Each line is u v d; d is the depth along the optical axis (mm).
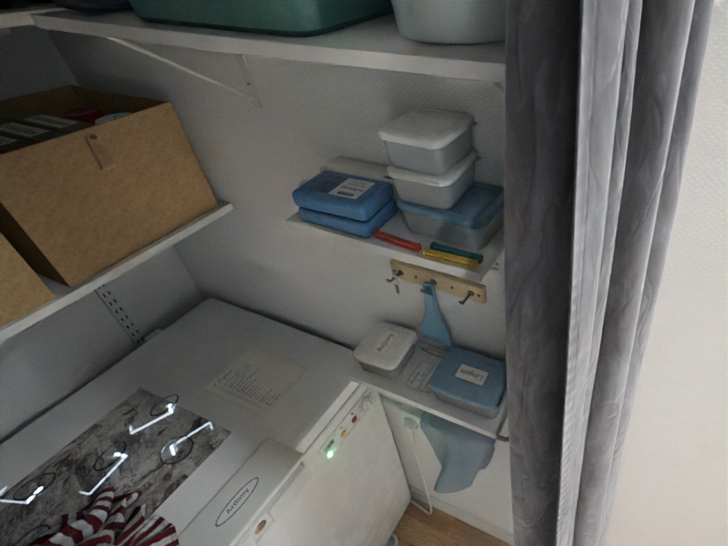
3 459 1038
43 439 1072
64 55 1086
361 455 1295
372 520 1429
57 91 1058
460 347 1081
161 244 995
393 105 777
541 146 365
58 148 821
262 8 490
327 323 1281
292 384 1169
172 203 1015
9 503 961
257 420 1089
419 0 435
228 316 1375
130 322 1331
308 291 1228
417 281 988
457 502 1597
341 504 1251
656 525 1155
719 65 547
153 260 1365
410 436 1325
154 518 916
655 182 409
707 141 601
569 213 420
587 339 463
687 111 442
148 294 1372
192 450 1033
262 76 865
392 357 1020
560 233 428
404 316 1106
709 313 745
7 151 813
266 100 896
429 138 639
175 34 541
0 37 1002
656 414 930
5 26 727
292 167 975
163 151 977
